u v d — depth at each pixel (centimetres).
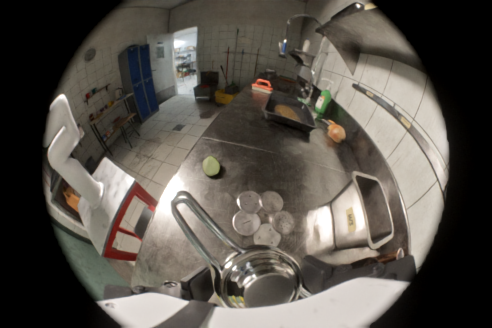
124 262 41.7
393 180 16.4
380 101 21.2
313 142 39.7
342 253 15.3
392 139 18.3
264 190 25.0
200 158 28.8
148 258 11.9
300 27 114.5
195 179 24.8
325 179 28.8
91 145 83.4
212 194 23.1
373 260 7.5
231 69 226.7
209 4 84.6
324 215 21.8
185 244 15.9
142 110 173.2
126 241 59.9
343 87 48.0
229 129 38.0
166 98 260.5
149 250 13.1
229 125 39.6
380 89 19.8
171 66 216.0
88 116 60.6
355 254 14.3
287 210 22.4
